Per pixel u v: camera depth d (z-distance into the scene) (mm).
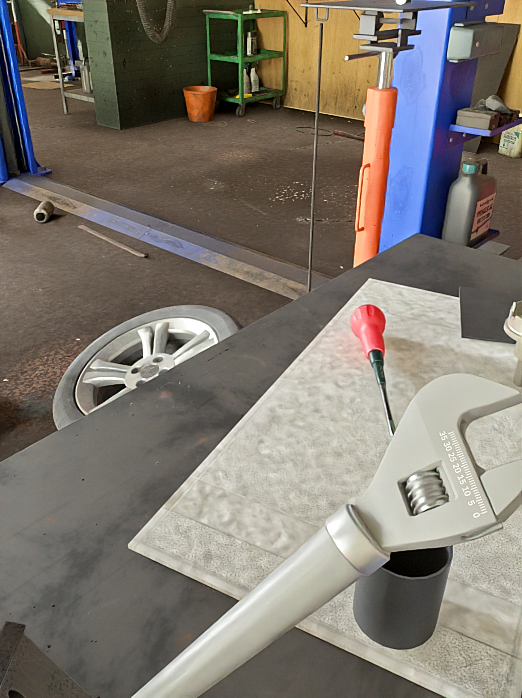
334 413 590
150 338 1943
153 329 1980
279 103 6262
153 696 244
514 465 216
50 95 6804
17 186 4049
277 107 6255
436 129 2078
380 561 228
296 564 235
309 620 405
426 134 2091
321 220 3601
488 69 4791
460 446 227
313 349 686
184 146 4997
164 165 4535
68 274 2966
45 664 254
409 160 2169
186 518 478
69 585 432
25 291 2812
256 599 237
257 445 550
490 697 364
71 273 2975
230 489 505
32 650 254
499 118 2118
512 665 380
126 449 552
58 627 405
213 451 543
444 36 1929
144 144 5042
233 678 377
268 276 2902
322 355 676
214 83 6087
